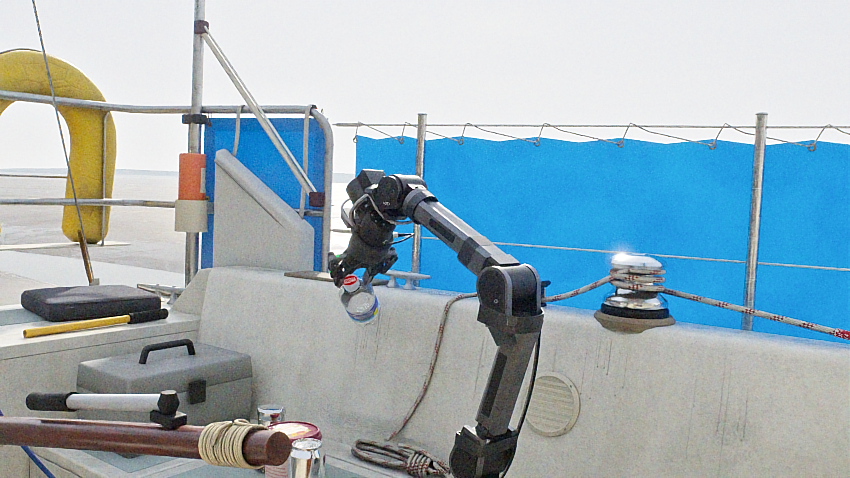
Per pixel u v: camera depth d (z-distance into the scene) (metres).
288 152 2.057
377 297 1.711
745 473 1.232
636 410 1.352
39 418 0.958
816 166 1.535
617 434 1.364
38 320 1.845
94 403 0.862
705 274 1.653
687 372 1.313
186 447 0.749
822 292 1.534
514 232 1.846
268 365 1.838
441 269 1.944
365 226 1.319
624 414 1.363
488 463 1.145
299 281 1.839
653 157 1.693
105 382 1.565
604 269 1.753
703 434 1.280
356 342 1.719
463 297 1.619
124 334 1.796
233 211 2.088
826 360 1.195
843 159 1.510
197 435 0.745
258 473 1.491
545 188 1.807
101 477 1.447
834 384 1.180
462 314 1.591
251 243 2.073
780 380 1.226
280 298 1.853
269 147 2.131
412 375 1.632
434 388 1.600
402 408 1.631
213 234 2.122
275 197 2.069
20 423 0.966
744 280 1.619
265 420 1.488
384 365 1.672
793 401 1.210
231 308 1.930
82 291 1.996
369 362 1.693
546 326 1.479
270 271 1.968
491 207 1.866
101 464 1.495
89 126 2.185
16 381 1.588
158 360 1.688
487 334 1.550
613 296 1.420
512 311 1.164
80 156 2.182
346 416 1.701
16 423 0.972
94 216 2.221
